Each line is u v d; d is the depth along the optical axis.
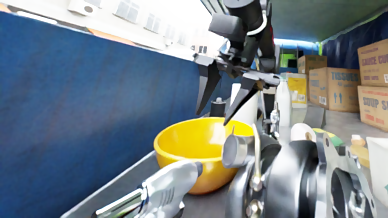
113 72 0.285
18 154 0.176
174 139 0.380
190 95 0.630
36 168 0.192
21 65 0.174
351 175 0.200
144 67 0.362
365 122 0.913
